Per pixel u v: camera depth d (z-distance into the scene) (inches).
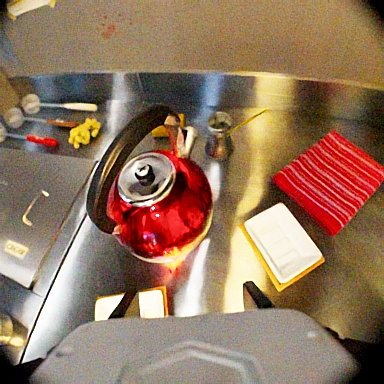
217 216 17.98
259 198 18.41
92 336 2.84
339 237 15.66
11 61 28.68
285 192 18.20
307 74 20.73
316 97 21.59
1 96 30.79
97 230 18.64
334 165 18.78
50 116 29.62
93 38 23.51
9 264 17.41
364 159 18.49
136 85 26.52
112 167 11.47
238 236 16.83
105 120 27.13
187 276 15.66
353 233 15.65
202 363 2.26
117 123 26.46
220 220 17.75
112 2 19.93
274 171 19.73
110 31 22.45
